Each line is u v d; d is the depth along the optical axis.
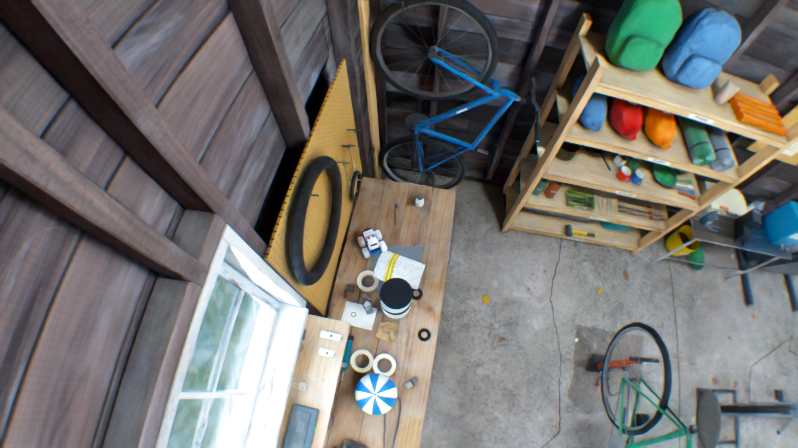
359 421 1.600
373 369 1.714
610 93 1.457
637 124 1.663
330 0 1.253
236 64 0.802
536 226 2.889
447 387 2.473
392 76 1.843
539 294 2.770
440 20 1.813
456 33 1.970
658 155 1.736
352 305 1.862
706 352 2.460
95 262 0.486
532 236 3.001
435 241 2.019
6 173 0.281
